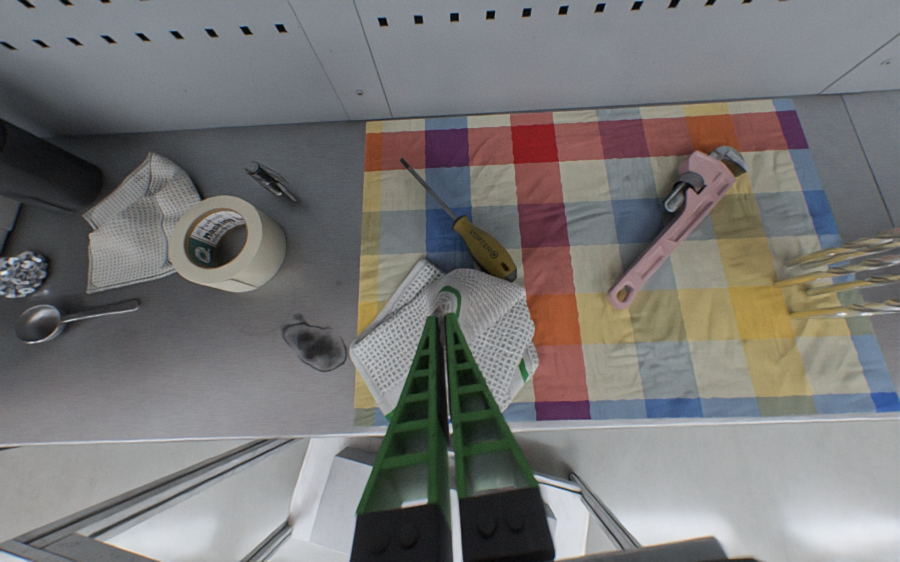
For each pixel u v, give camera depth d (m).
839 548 1.088
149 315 0.397
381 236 0.411
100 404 0.373
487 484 0.098
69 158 0.414
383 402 0.358
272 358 0.379
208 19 0.316
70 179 0.411
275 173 0.381
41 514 1.203
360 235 0.414
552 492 1.030
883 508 1.112
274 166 0.444
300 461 1.216
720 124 0.434
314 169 0.440
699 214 0.384
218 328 0.390
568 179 0.422
